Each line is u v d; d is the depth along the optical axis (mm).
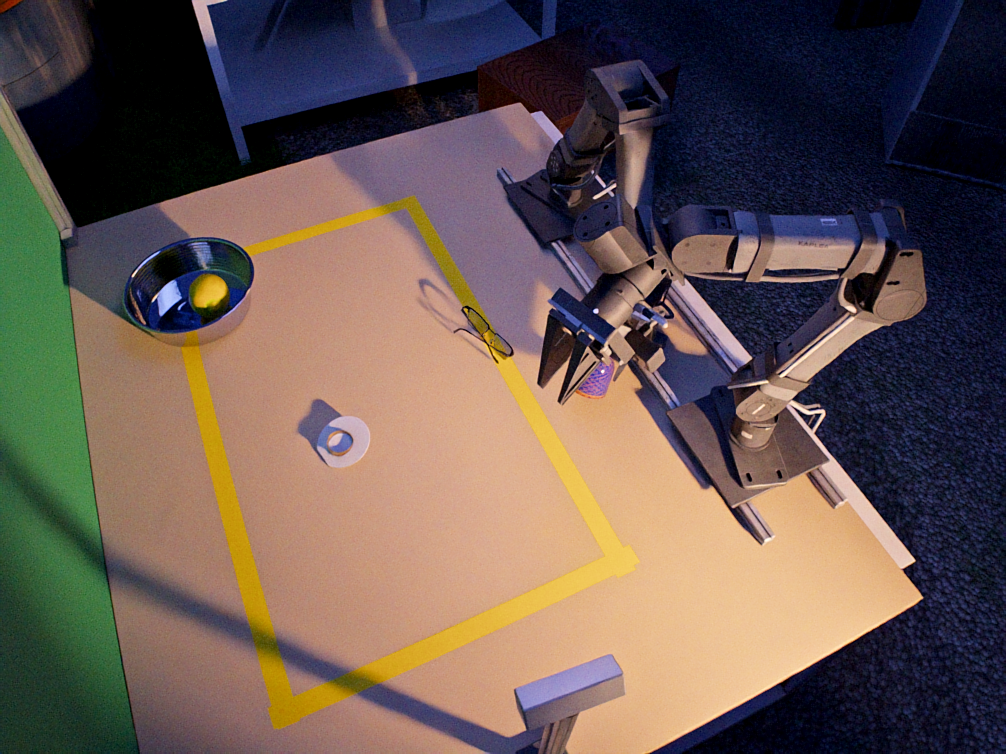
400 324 1347
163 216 1533
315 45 2875
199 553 1079
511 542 1092
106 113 2788
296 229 1503
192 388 1261
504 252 1459
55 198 1417
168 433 1206
